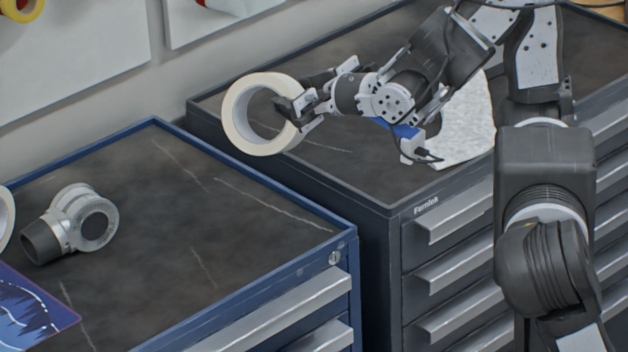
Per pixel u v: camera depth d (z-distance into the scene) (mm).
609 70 2819
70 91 2604
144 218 2498
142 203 2532
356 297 2501
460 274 2601
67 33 2557
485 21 2147
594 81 2790
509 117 2216
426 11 3021
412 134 2246
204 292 2340
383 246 2522
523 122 2192
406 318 2607
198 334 2292
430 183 2532
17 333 2275
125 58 2655
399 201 2494
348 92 2245
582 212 2051
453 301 2669
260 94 2793
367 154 2625
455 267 2586
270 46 2894
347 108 2256
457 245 2630
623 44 2893
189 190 2558
